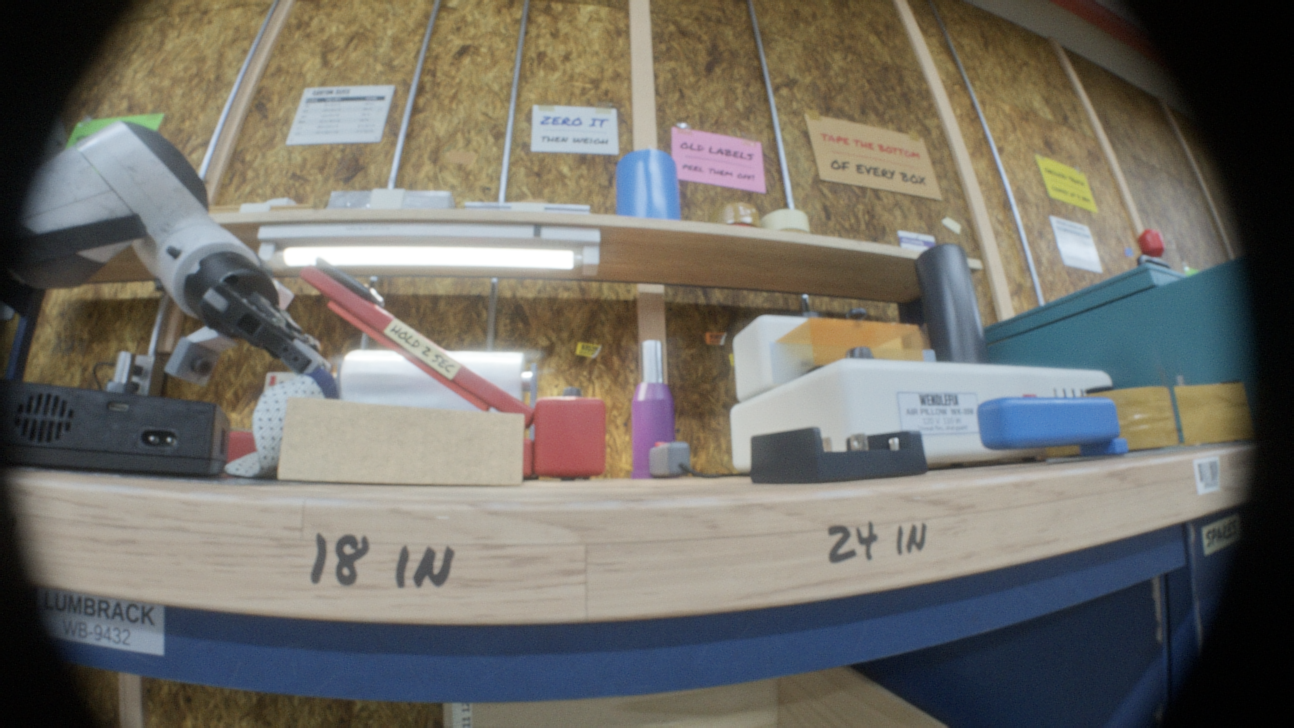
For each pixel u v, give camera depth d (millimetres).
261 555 102
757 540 123
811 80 1317
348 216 666
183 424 189
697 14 1310
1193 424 240
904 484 140
